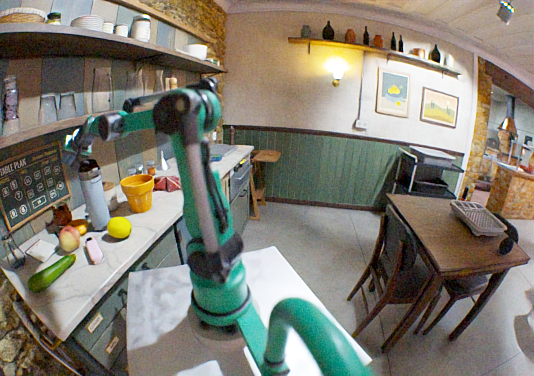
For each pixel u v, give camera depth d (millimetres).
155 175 1214
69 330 276
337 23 2081
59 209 575
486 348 678
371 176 2674
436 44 1882
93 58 697
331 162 2705
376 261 1254
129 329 329
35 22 245
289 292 484
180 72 1491
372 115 2417
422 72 2081
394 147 2489
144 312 381
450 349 827
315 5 2005
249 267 565
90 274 442
